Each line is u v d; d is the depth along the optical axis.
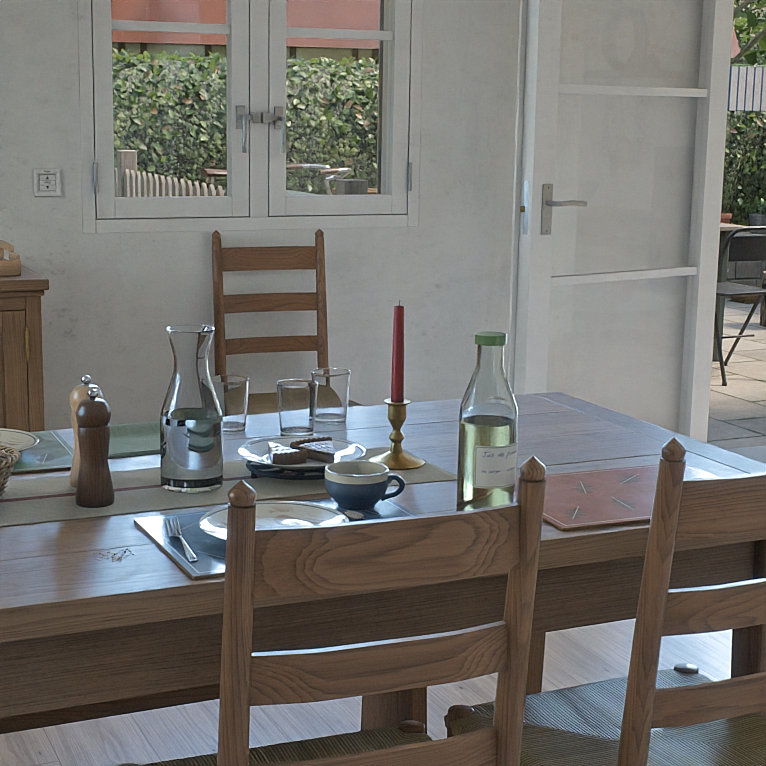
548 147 4.485
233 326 4.426
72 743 2.995
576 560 1.969
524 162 4.491
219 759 1.516
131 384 4.323
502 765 1.645
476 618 2.004
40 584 1.728
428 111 4.570
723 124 4.954
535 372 4.609
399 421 2.318
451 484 2.223
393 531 1.493
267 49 4.312
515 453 1.990
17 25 3.998
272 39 4.312
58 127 4.096
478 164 4.678
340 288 4.553
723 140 4.967
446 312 4.728
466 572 1.535
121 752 2.957
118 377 4.302
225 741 1.504
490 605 2.010
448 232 4.678
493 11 4.602
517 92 4.456
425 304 4.690
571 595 2.066
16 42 4.006
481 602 2.003
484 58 4.618
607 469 2.311
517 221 4.535
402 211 4.595
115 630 1.783
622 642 3.618
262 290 4.444
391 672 1.543
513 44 4.653
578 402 2.866
